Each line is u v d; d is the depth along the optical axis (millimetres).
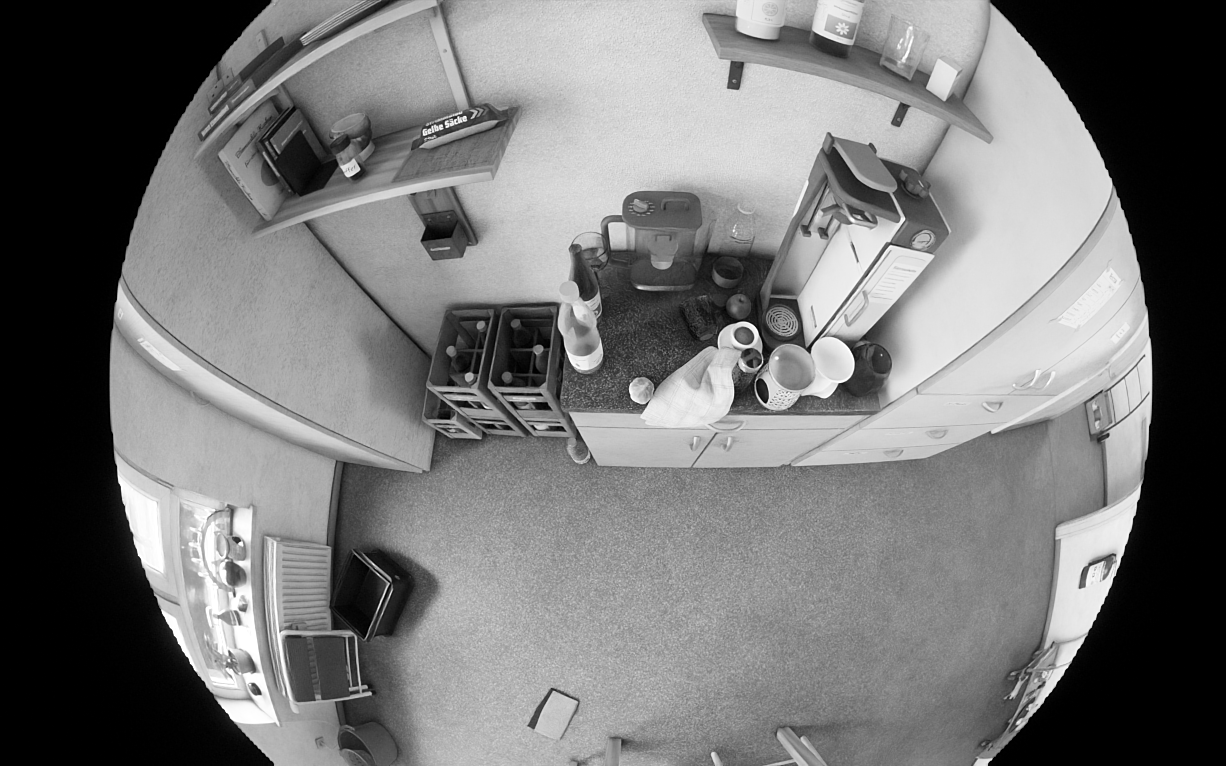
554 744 1234
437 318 1428
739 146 723
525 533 1626
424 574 1542
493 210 918
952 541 1505
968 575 1417
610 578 1552
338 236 938
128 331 279
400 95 562
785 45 390
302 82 434
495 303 1336
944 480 1634
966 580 1408
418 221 931
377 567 1362
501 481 1714
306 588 1179
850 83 381
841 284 712
